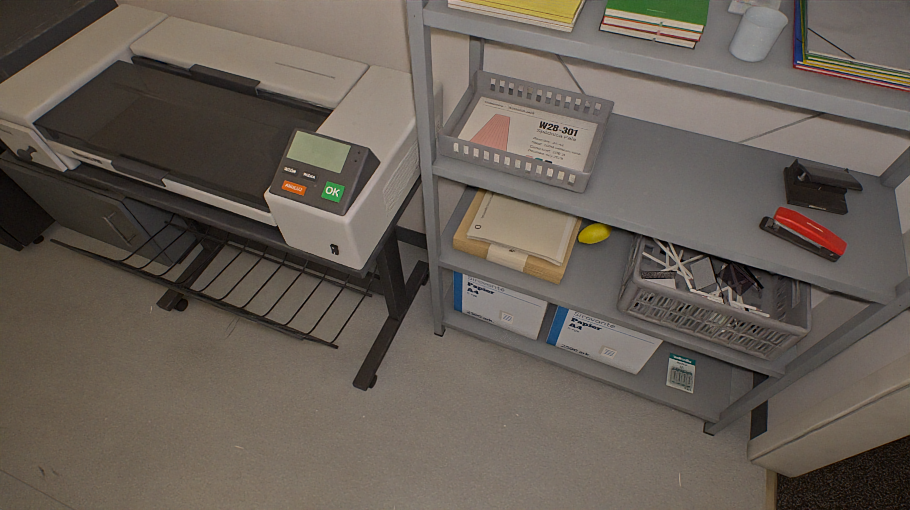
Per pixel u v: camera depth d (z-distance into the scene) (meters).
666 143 1.153
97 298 1.926
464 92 1.361
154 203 1.237
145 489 1.528
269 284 1.963
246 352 1.793
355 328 1.849
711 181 1.082
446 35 1.243
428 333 1.836
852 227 1.006
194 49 1.299
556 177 1.048
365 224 1.038
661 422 1.645
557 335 1.612
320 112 1.208
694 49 0.748
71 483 1.538
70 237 2.101
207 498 1.513
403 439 1.614
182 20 1.382
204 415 1.661
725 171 1.099
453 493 1.520
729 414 1.470
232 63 1.263
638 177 1.089
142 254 1.964
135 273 1.273
